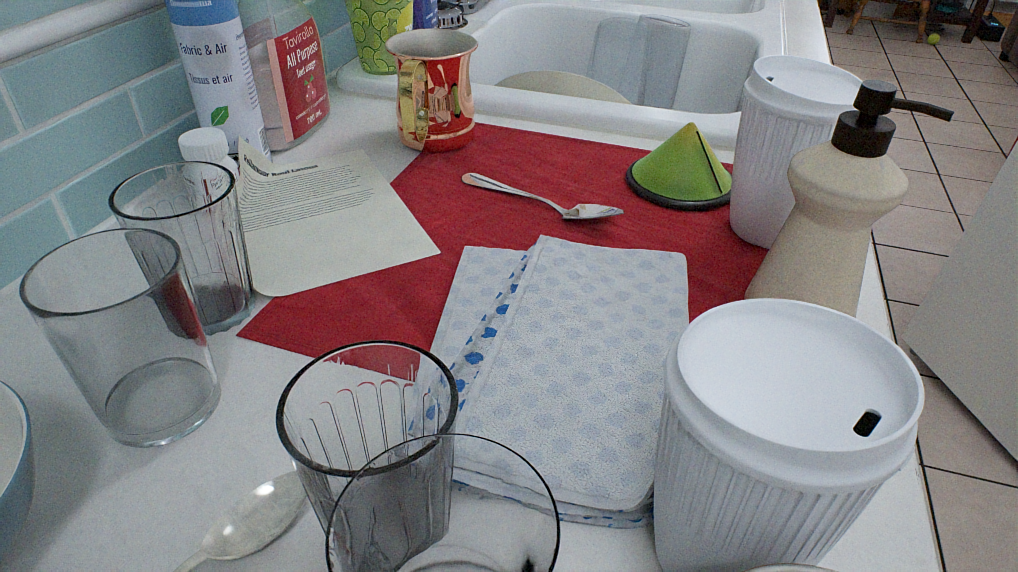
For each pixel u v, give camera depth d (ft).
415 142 2.176
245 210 1.884
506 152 2.204
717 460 0.757
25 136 1.547
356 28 2.487
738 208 1.751
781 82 1.611
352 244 1.753
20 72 1.498
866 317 1.554
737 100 3.271
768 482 0.713
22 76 1.505
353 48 2.877
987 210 4.728
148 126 1.889
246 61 1.875
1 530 0.894
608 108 2.368
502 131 2.335
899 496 1.159
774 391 0.791
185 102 2.007
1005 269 4.653
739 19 3.316
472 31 3.071
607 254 1.694
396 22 2.463
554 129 2.364
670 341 1.419
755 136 1.600
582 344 1.424
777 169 1.592
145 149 1.896
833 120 1.478
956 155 9.000
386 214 1.876
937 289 5.259
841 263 1.315
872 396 0.786
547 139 2.289
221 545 1.045
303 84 2.160
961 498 4.606
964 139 9.427
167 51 1.900
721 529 0.817
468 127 2.209
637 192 1.975
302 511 1.118
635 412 1.272
